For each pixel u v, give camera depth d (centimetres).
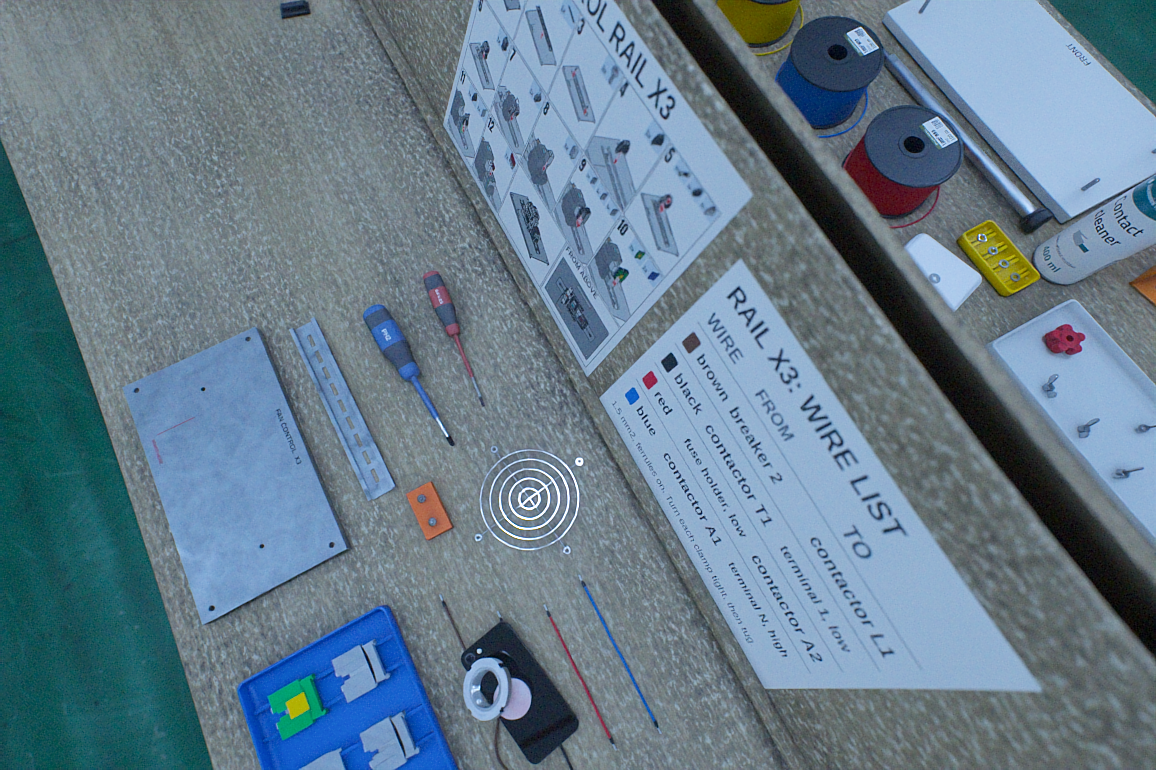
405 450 65.6
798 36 73.5
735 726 57.9
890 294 45.3
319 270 71.9
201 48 81.3
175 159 76.3
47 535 140.4
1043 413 65.4
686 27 53.9
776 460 46.9
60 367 152.1
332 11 83.3
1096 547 38.1
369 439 65.2
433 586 61.5
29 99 78.6
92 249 72.6
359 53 81.3
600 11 47.8
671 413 55.6
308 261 72.2
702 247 46.5
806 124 41.2
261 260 72.3
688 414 53.7
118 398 67.3
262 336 68.9
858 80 71.6
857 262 49.1
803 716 53.3
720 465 52.3
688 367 51.9
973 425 47.4
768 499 48.8
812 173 44.0
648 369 56.4
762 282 43.0
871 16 83.1
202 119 78.1
